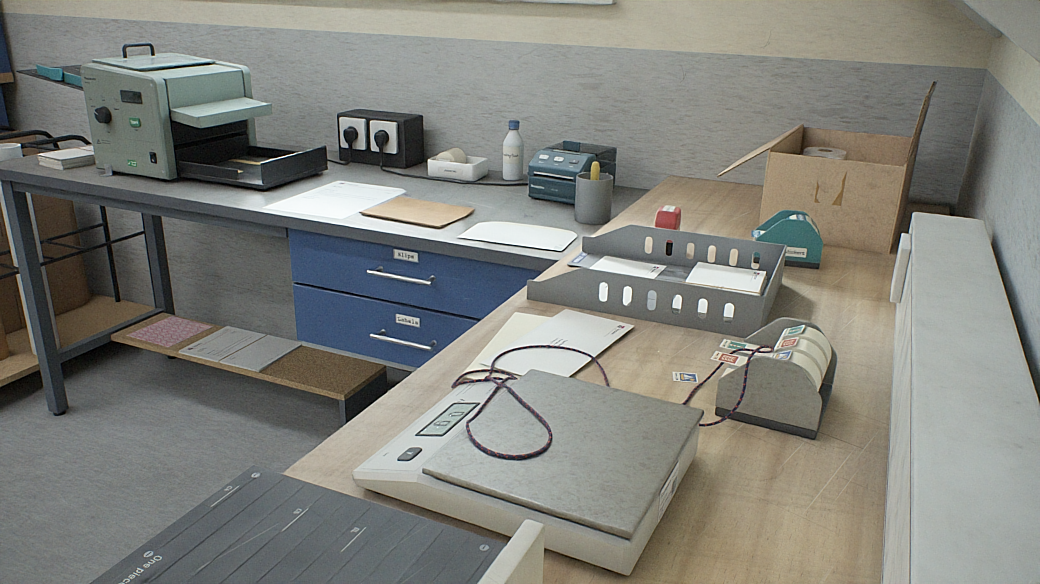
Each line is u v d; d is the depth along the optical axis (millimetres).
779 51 1872
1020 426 642
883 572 658
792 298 1271
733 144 1982
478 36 2162
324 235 1780
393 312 1771
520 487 689
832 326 1170
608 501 673
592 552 662
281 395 2600
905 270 1117
